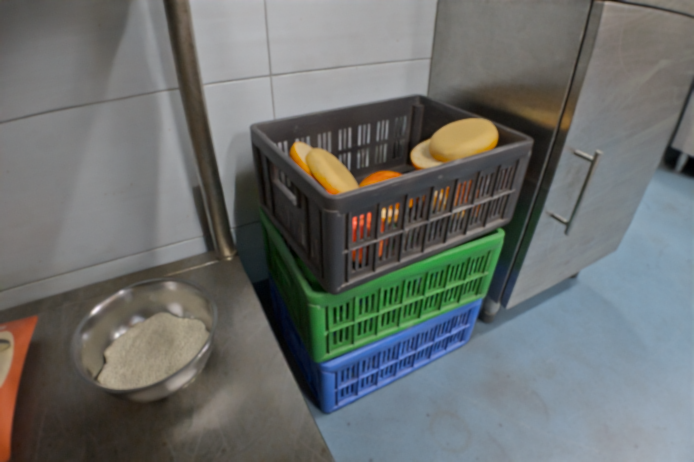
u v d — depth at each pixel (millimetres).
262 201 704
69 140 570
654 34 548
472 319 813
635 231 1248
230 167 726
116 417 475
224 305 646
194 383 523
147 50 558
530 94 609
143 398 448
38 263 643
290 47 657
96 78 544
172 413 484
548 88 576
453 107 712
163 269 722
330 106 754
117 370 498
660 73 616
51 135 553
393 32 730
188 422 475
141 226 704
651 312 940
